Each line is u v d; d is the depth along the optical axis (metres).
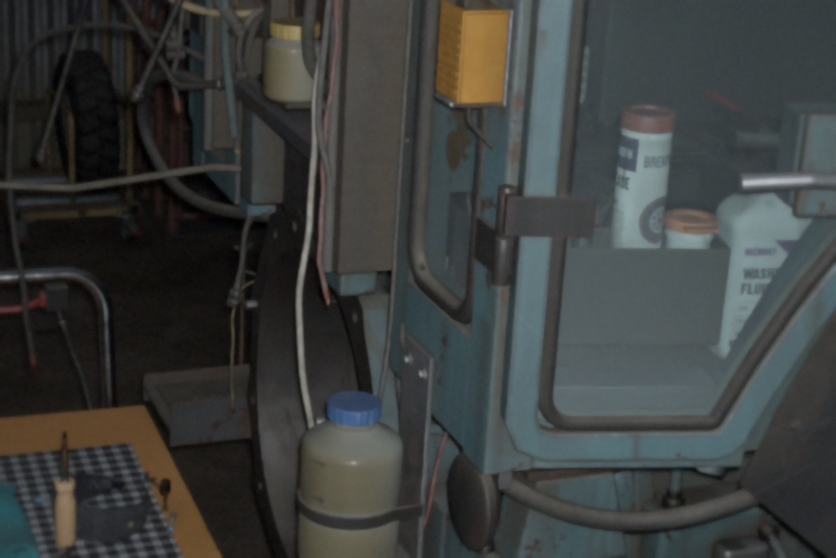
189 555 2.493
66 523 2.468
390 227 1.991
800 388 1.801
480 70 1.638
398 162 1.934
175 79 2.425
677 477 2.270
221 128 2.458
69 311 5.544
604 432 1.749
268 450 2.602
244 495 4.395
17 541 2.443
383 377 2.003
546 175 1.643
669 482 2.351
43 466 2.735
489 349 1.745
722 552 2.281
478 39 1.626
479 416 1.782
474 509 1.861
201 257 6.116
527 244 1.664
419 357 1.919
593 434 1.746
